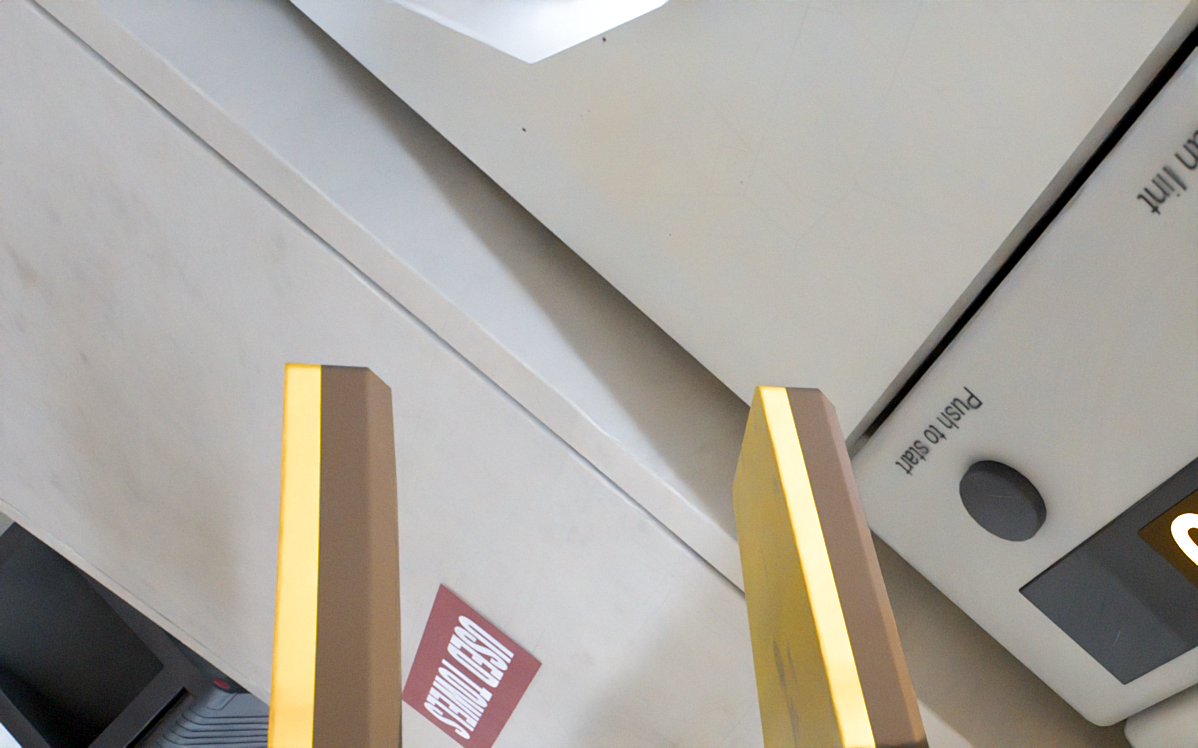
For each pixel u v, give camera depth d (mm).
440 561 459
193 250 388
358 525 135
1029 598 330
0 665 844
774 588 158
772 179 286
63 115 370
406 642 535
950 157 256
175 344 441
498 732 555
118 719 804
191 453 505
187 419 482
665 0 223
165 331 438
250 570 569
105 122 361
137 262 412
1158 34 217
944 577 345
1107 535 298
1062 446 286
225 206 360
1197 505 275
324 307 372
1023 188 252
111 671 849
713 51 270
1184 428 264
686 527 355
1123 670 331
